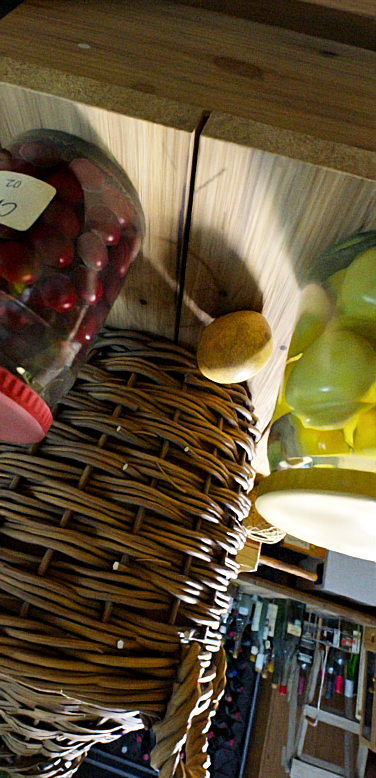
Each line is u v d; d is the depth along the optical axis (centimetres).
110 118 17.9
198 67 20.9
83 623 20.3
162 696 21.0
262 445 43.5
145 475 24.7
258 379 32.5
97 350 29.8
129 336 30.0
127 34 21.9
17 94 18.3
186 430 26.7
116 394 26.3
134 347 29.9
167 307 28.1
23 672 18.6
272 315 25.6
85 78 18.7
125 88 18.6
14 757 23.1
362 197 17.6
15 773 22.5
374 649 162.8
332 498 13.0
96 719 21.8
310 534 18.1
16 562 21.3
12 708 21.1
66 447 24.2
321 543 18.7
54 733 21.8
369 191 17.3
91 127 18.5
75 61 20.1
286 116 19.4
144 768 262.6
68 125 18.8
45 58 20.0
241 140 17.4
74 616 20.3
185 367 29.3
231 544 27.8
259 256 22.0
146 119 17.6
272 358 29.5
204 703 24.2
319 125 19.2
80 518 22.6
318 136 18.8
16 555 21.5
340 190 17.6
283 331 26.6
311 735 245.1
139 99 18.2
